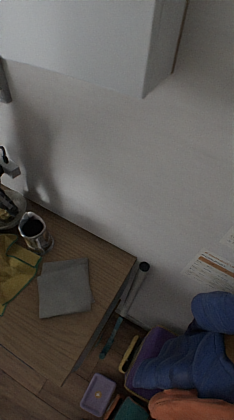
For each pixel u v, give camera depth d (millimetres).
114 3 137
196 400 290
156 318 998
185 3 163
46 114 369
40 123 394
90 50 173
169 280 622
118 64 172
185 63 213
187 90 233
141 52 157
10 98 373
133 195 417
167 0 136
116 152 357
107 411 982
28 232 580
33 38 187
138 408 837
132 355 1153
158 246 512
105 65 178
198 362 428
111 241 620
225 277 468
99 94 291
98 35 161
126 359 1024
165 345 762
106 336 1232
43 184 567
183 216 392
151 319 1057
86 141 372
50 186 556
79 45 174
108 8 141
